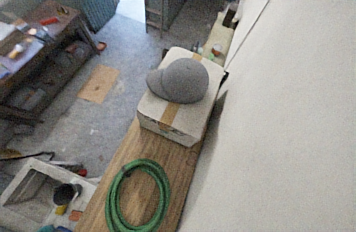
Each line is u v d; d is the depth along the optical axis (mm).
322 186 129
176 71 442
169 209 569
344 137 127
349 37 159
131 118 2532
